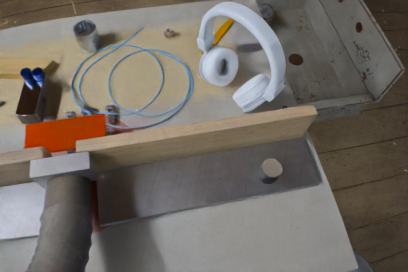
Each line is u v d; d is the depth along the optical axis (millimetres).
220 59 556
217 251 471
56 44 643
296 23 1815
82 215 405
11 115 563
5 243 462
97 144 446
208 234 482
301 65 1673
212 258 467
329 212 504
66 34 657
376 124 1636
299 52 1714
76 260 365
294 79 1629
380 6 2078
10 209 475
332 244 481
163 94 596
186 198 494
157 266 459
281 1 1795
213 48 571
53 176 430
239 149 537
